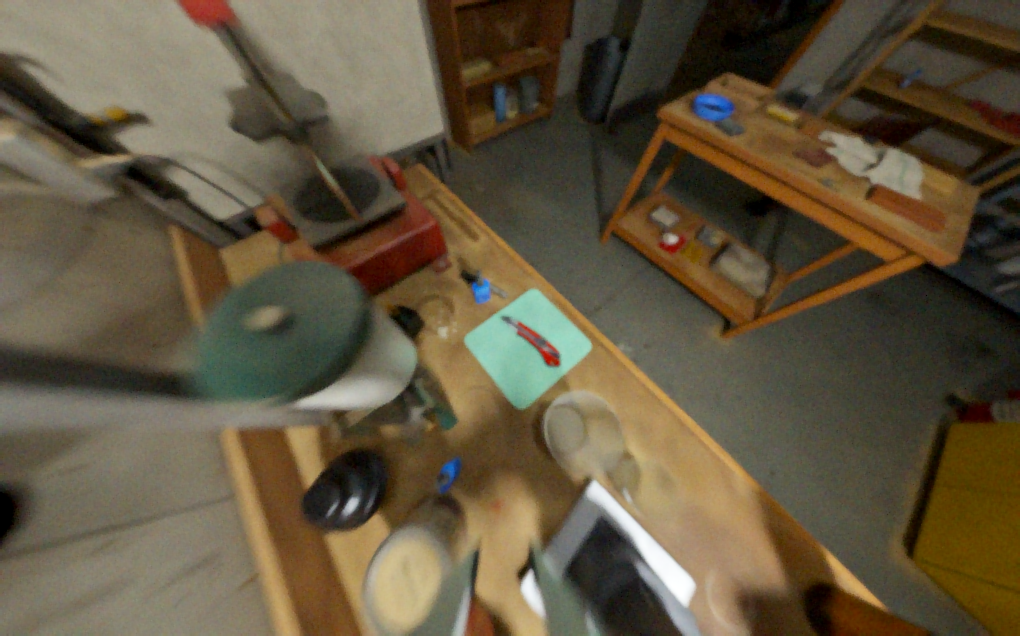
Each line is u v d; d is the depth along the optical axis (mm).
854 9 1554
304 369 127
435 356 490
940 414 1303
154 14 433
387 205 470
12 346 84
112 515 212
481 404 450
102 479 220
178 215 526
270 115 320
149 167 555
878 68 1584
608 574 282
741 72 3350
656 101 2655
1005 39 1107
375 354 166
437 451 415
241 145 626
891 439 1244
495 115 2349
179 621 206
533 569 109
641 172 1299
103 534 201
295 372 126
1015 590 766
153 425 122
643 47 1982
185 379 132
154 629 192
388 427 430
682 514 380
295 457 407
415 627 76
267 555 284
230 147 616
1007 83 1314
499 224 1897
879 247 814
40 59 396
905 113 1627
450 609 83
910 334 1527
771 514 380
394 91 749
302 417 207
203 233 573
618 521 363
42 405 87
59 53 403
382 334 174
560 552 346
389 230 487
